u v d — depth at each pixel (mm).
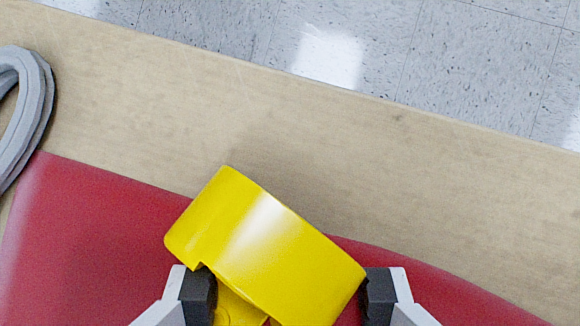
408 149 164
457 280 162
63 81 170
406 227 164
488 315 162
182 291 140
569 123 940
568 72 941
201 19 977
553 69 942
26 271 169
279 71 167
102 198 168
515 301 162
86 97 170
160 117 168
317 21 965
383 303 138
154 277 167
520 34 945
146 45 169
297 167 166
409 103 956
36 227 169
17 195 170
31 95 157
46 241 169
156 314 132
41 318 169
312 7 966
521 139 162
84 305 168
